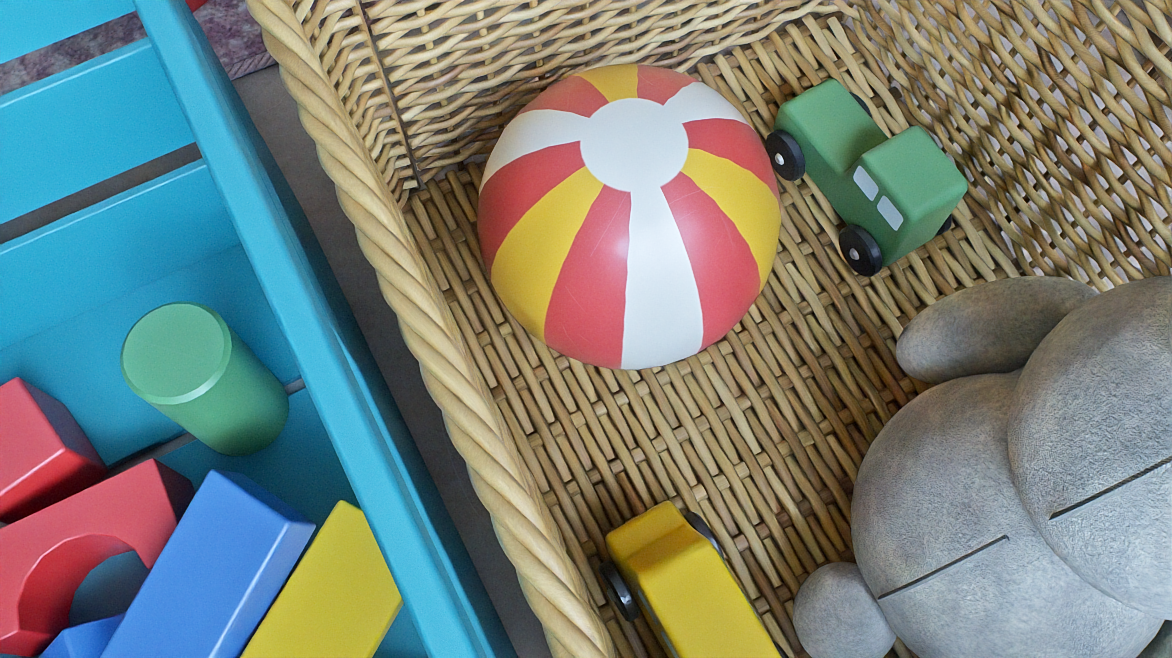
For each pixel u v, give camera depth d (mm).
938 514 327
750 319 454
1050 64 401
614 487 427
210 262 466
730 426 440
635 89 361
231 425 396
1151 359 250
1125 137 384
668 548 375
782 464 431
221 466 432
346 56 384
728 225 355
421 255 455
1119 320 263
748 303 384
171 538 364
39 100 339
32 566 377
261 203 237
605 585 407
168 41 252
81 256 420
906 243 434
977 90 445
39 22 313
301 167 489
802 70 510
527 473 396
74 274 428
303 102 270
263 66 505
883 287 460
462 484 435
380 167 441
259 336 453
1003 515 309
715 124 361
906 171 415
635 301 355
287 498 427
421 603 204
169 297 459
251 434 414
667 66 511
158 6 255
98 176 384
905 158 417
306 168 489
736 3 479
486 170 386
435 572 207
